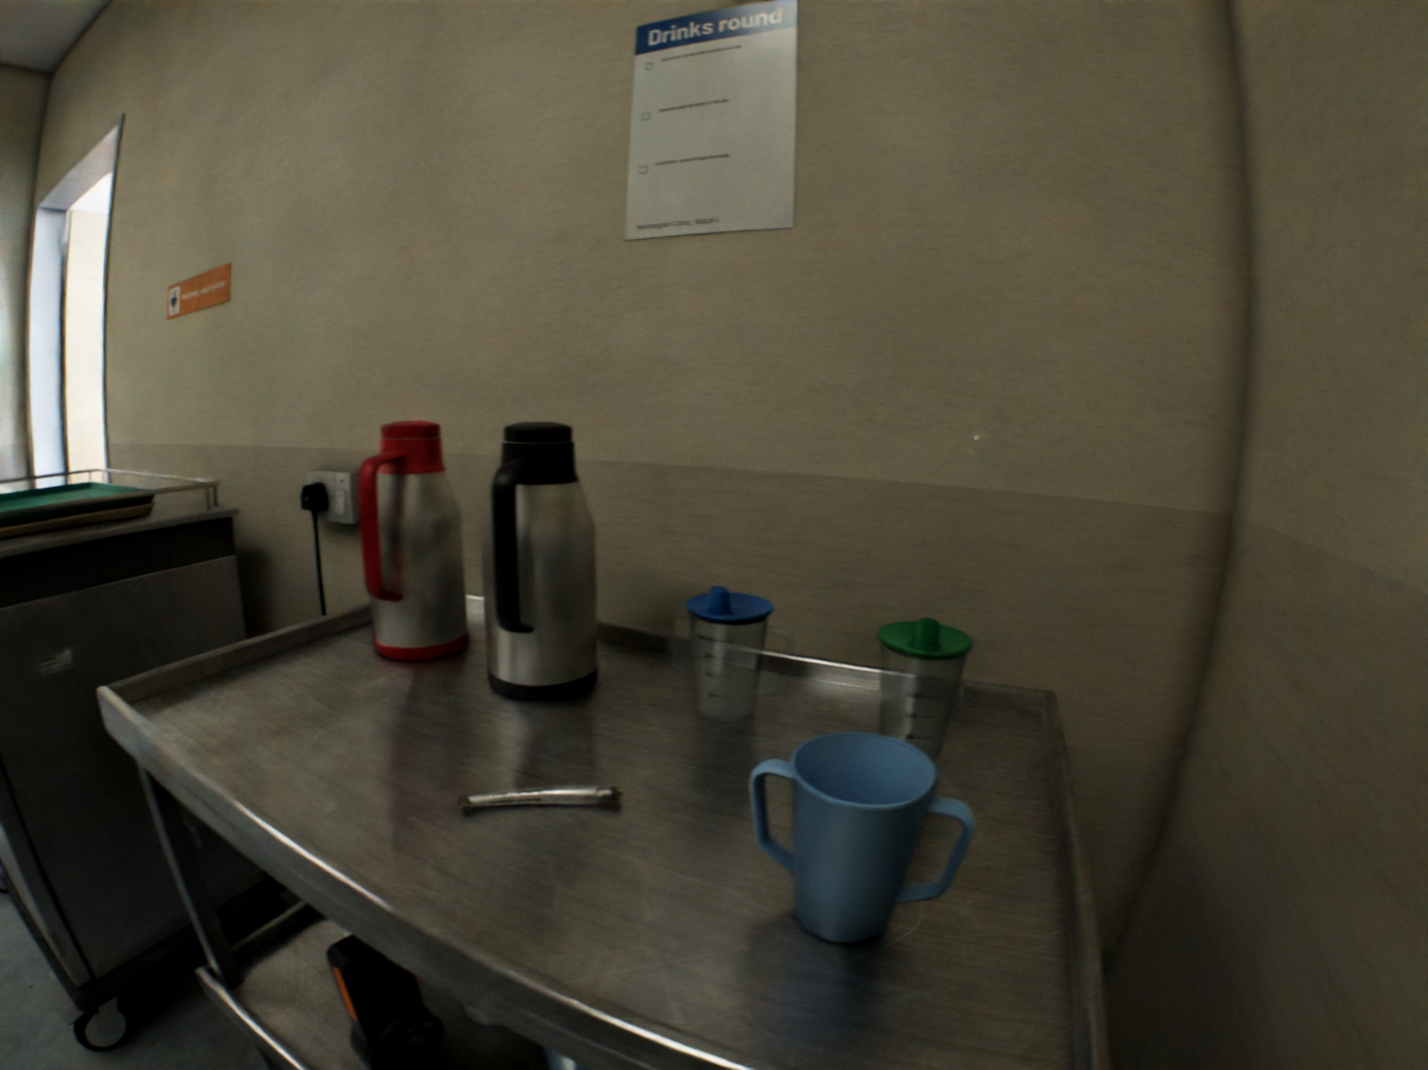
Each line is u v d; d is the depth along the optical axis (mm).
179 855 491
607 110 724
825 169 645
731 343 719
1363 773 278
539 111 758
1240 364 522
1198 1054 365
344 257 930
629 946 300
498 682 596
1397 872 221
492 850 369
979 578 660
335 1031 513
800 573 733
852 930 301
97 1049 688
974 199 595
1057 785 426
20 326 1753
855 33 601
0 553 619
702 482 759
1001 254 596
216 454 1165
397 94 844
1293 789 358
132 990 865
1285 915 321
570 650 595
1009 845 383
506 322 826
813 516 717
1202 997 397
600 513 818
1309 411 397
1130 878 636
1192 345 539
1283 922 320
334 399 982
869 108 614
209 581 981
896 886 302
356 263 921
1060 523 619
